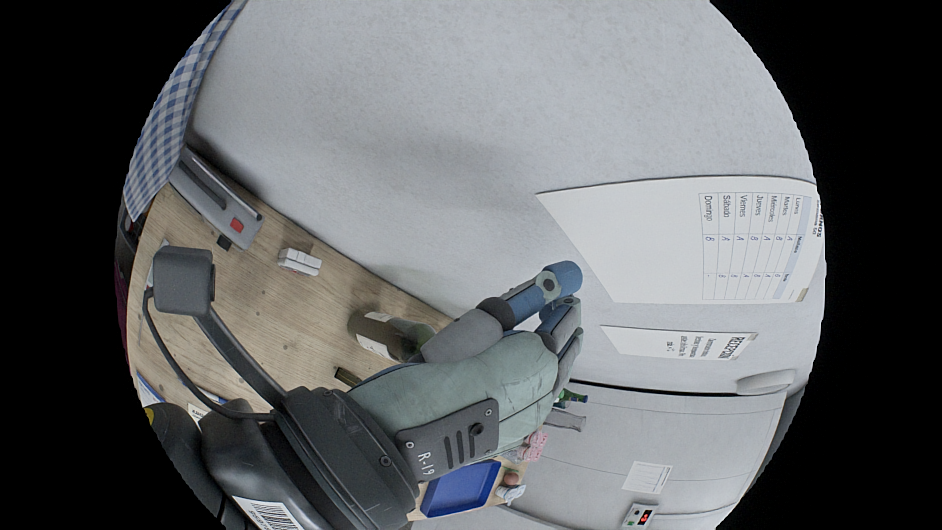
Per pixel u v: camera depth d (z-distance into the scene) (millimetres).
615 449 1063
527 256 328
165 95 77
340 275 566
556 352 131
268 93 178
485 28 109
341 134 221
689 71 82
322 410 76
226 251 353
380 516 62
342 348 564
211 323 61
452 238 348
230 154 302
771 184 97
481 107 163
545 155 184
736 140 97
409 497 75
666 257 227
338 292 562
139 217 540
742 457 557
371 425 83
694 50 69
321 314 533
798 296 148
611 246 248
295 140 243
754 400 679
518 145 184
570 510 1002
